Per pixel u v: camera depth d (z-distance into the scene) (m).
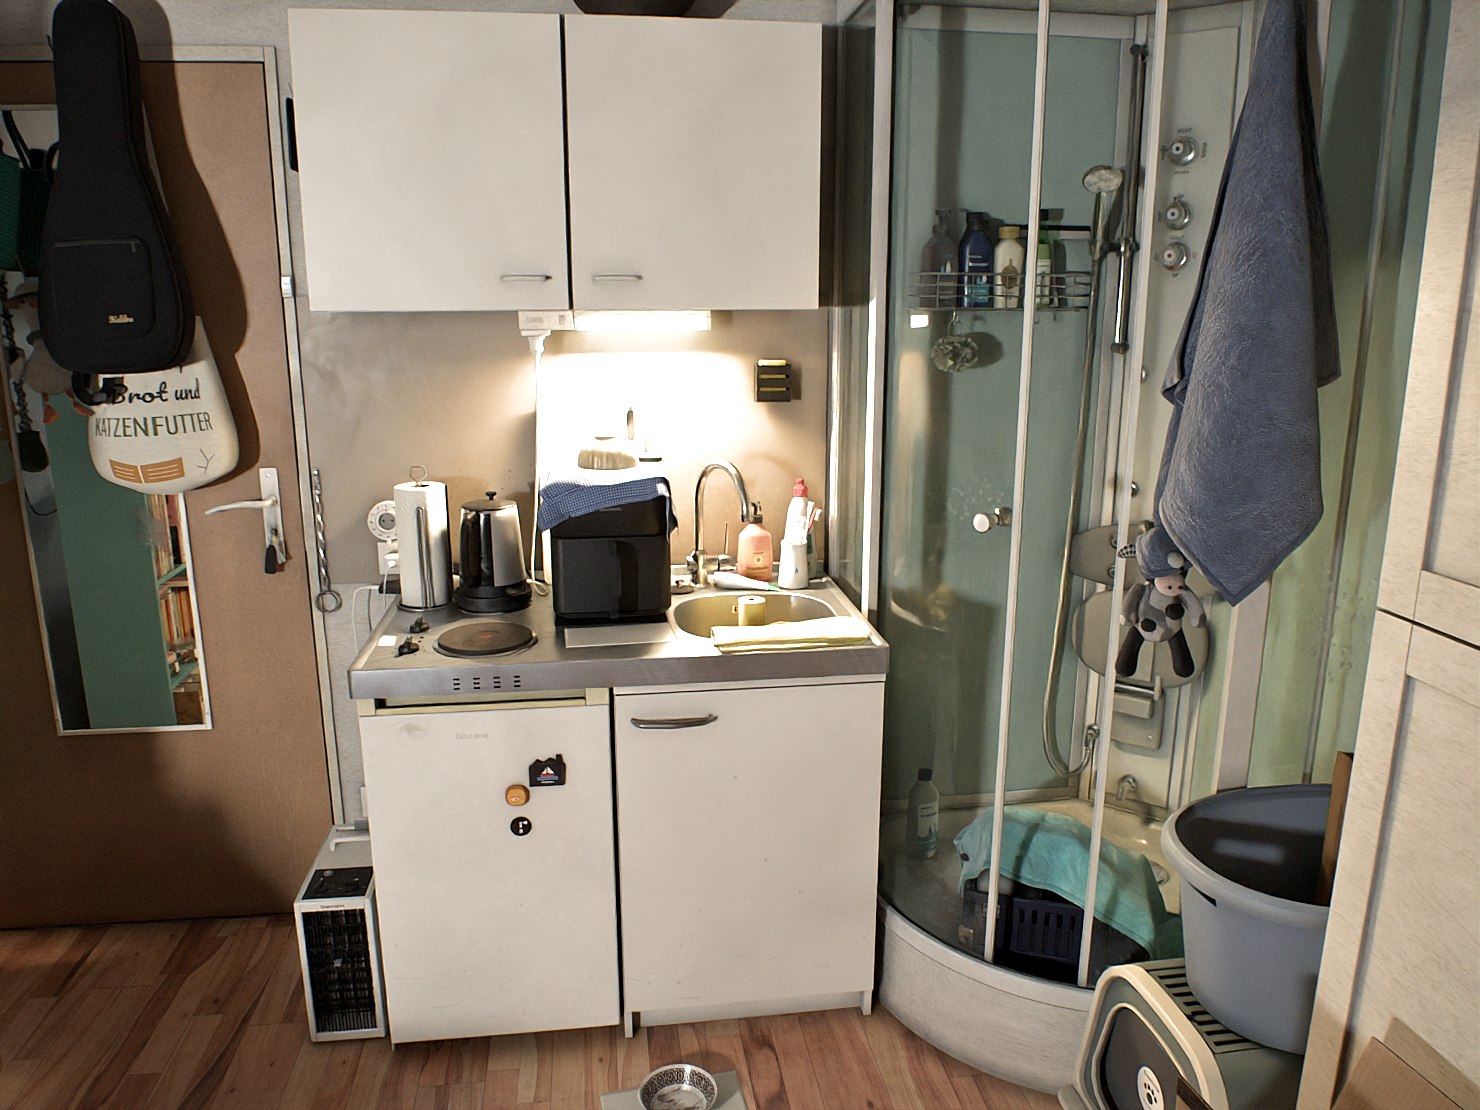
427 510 2.200
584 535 2.103
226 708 2.441
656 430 2.439
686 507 2.491
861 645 2.013
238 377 2.281
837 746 2.050
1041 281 2.323
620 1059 2.090
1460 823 1.147
